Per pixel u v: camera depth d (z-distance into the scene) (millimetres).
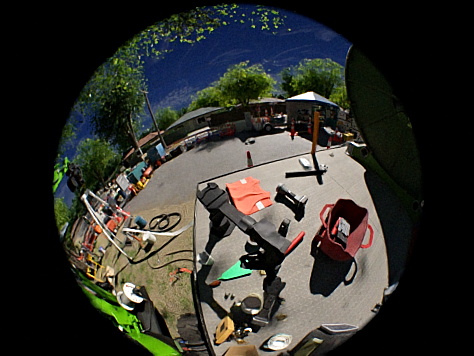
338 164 976
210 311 312
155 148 5203
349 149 1071
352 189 661
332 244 323
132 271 1103
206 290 420
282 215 714
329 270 338
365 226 277
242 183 1061
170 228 1952
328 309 154
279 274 435
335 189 735
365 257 241
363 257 253
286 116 6735
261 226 268
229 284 443
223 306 339
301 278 377
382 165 496
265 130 5568
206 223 796
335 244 304
